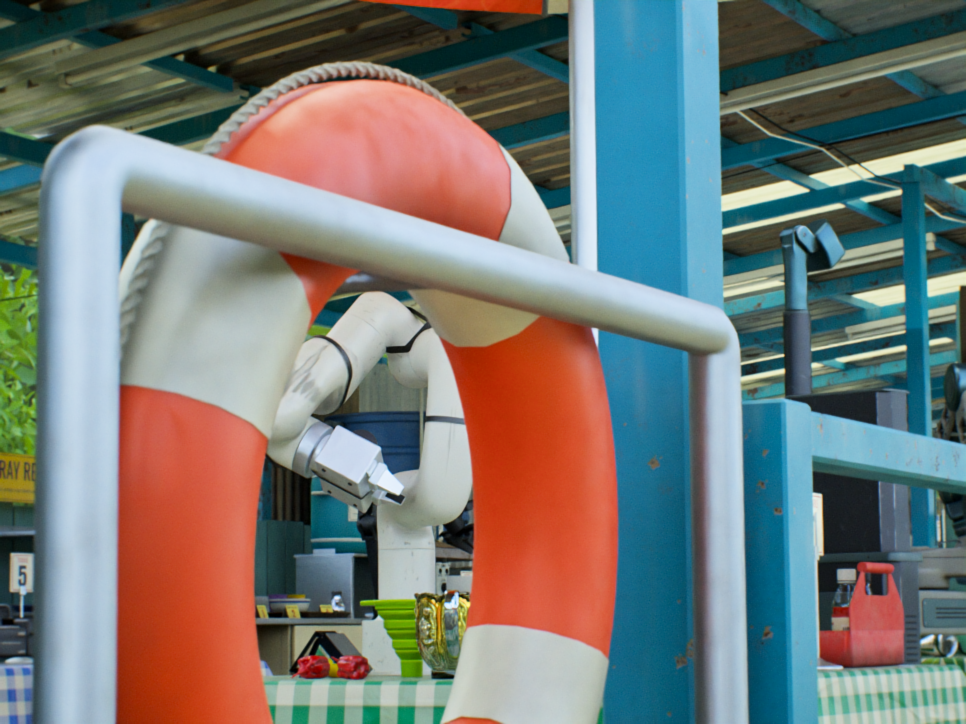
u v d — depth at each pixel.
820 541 3.498
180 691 1.267
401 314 3.341
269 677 3.224
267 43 7.982
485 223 1.557
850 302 13.722
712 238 1.923
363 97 1.458
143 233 1.348
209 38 7.184
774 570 1.841
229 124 1.376
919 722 3.541
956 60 9.118
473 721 1.639
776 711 1.829
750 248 12.149
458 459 3.244
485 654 1.669
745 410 1.866
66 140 1.139
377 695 2.868
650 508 1.864
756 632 1.843
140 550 1.258
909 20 8.551
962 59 9.109
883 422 4.204
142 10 7.071
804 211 10.812
